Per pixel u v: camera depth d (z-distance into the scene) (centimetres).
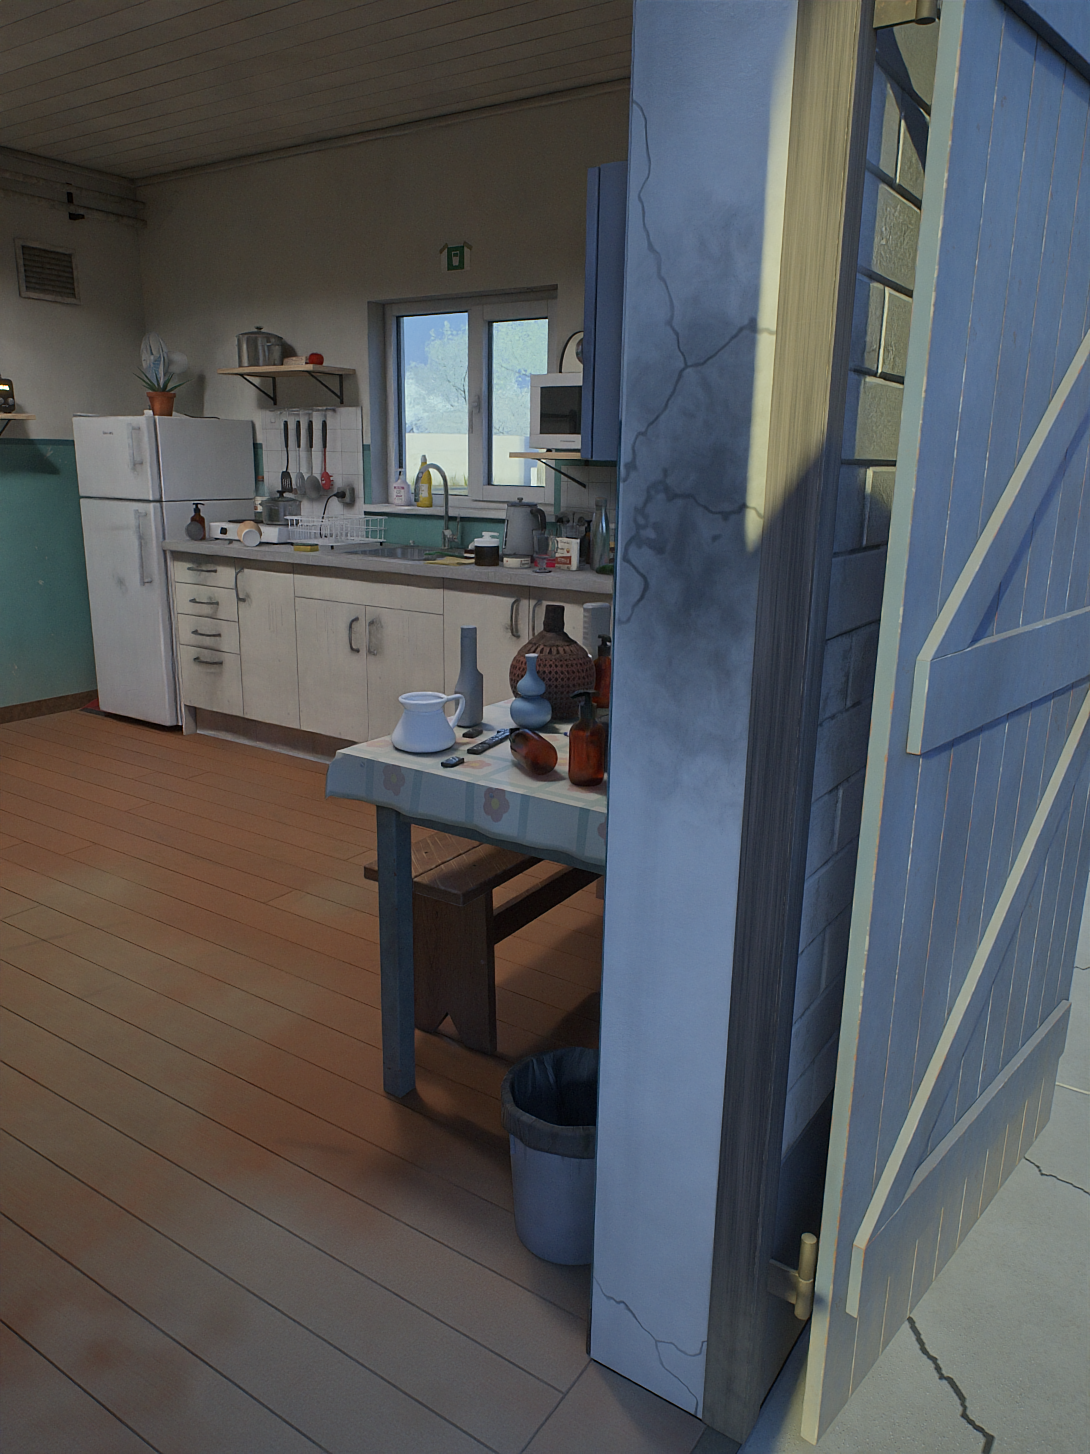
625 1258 148.7
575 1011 254.4
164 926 295.9
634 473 123.0
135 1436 142.8
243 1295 167.0
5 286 478.9
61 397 508.9
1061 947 193.2
